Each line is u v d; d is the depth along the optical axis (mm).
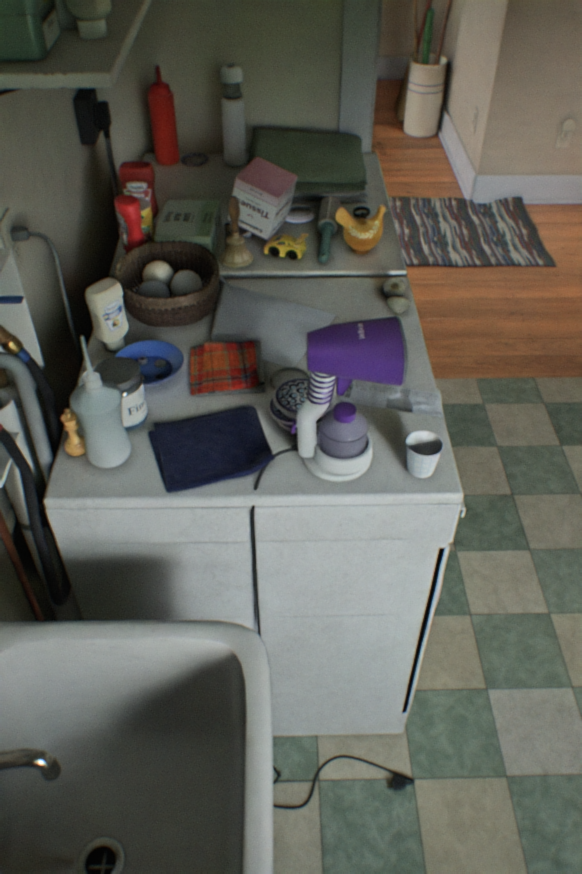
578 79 3568
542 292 3355
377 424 1368
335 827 1721
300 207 1923
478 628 2103
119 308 1474
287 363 1497
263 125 2230
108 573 1372
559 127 3726
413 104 4502
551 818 1735
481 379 2905
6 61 1050
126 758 1233
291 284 1710
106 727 1246
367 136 2241
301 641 1548
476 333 3125
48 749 1232
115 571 1368
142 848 1139
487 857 1675
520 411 2770
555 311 3246
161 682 1168
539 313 3234
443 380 2900
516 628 2104
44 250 1649
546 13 3366
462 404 2798
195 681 1165
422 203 3959
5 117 1416
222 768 1221
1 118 1396
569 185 3922
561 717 1914
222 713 1216
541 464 2572
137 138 2248
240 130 2089
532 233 3727
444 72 4398
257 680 1039
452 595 2183
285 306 1644
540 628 2104
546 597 2179
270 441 1335
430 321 3188
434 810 1749
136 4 1274
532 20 3385
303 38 2066
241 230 1892
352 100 2167
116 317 1477
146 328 1584
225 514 1264
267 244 1783
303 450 1272
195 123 2221
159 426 1351
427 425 1367
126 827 1161
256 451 1306
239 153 2131
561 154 3823
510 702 1943
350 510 1264
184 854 1130
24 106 1525
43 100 1651
